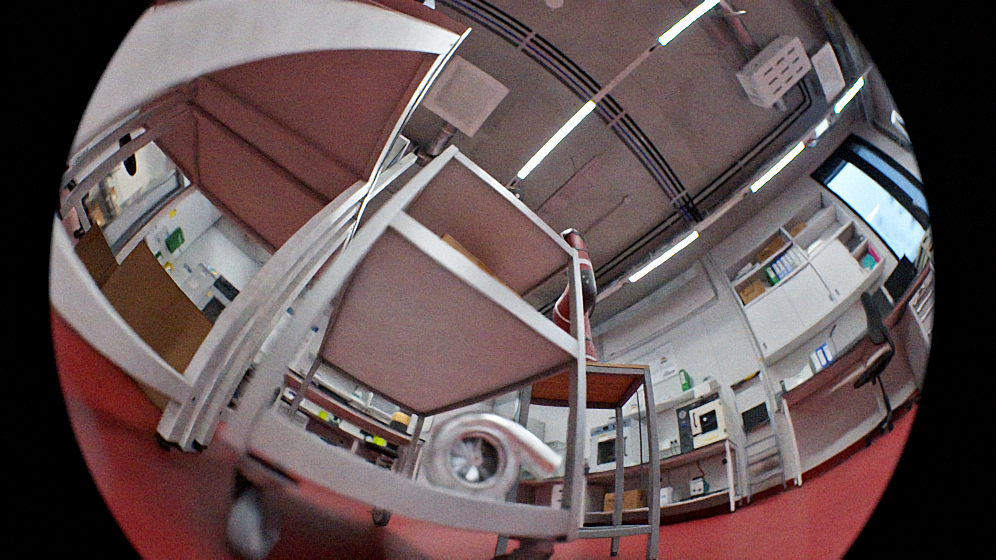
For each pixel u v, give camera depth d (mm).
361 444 4162
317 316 255
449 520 219
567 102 2742
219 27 51
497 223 760
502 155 3396
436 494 230
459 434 375
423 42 354
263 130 641
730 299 2874
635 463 2441
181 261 3073
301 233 517
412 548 478
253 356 497
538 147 3231
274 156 717
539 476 372
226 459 373
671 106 2393
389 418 4733
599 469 2654
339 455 196
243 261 4242
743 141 2281
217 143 677
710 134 2435
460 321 536
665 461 2003
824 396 1075
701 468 1975
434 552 498
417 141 3413
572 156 3219
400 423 2546
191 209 2945
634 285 4434
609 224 3776
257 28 84
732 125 2212
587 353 1036
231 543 81
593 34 2052
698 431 1972
